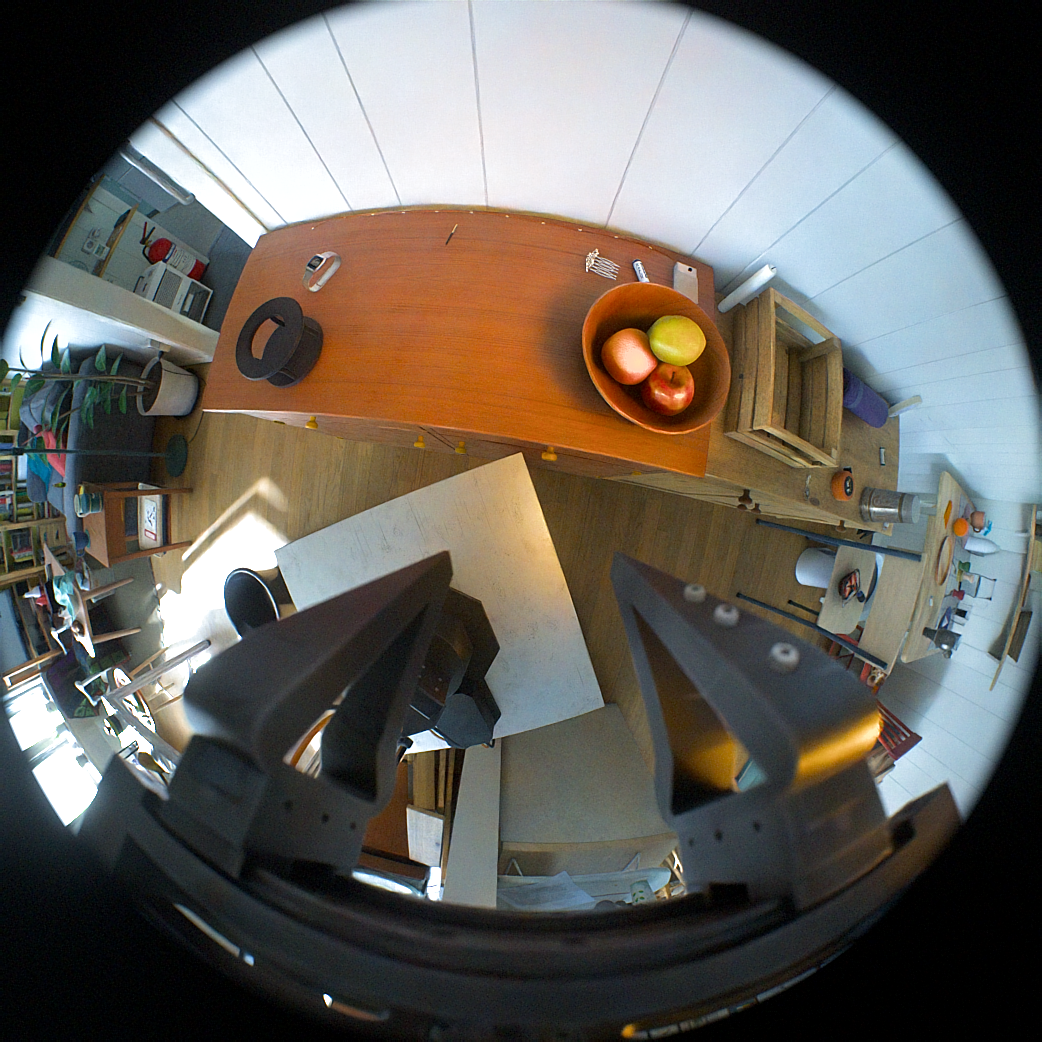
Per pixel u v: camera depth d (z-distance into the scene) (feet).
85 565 3.253
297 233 1.152
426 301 1.240
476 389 1.293
